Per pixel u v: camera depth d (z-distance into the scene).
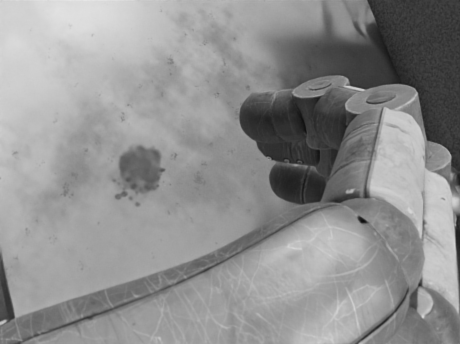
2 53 0.439
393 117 0.149
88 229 0.427
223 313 0.076
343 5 0.897
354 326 0.084
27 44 0.464
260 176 0.601
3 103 0.419
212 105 0.602
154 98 0.550
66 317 0.069
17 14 0.469
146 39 0.579
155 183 0.502
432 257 0.138
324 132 0.177
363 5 0.942
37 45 0.473
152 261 0.457
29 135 0.426
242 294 0.079
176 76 0.585
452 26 0.837
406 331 0.106
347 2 0.911
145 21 0.589
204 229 0.515
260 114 0.194
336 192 0.115
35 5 0.489
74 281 0.393
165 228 0.485
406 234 0.103
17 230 0.376
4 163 0.395
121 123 0.506
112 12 0.561
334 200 0.114
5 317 0.912
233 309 0.077
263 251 0.088
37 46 0.472
